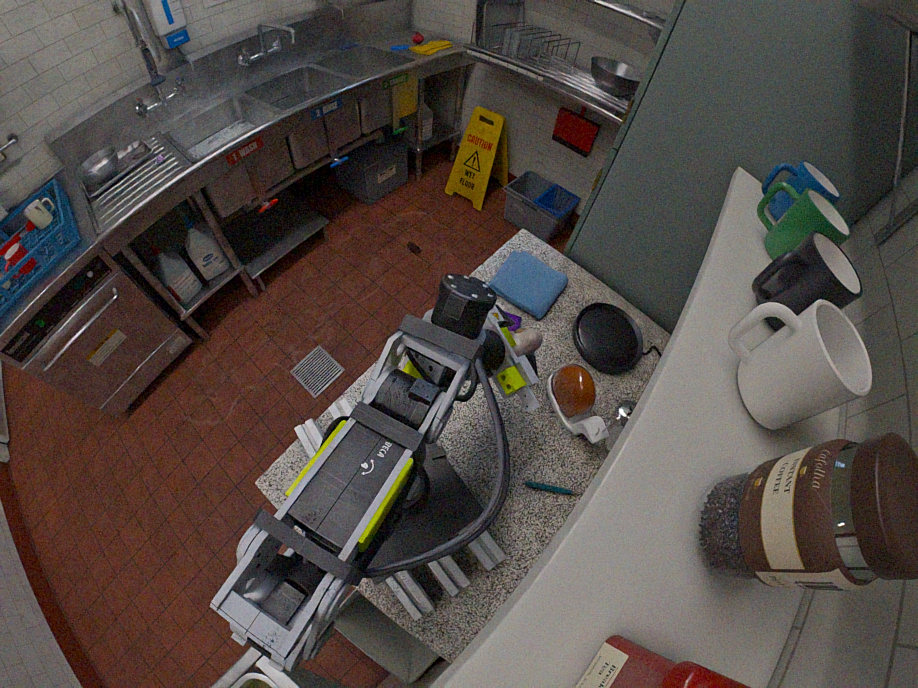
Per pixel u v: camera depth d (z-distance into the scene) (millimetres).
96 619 890
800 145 378
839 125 311
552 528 616
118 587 995
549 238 2114
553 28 1366
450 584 521
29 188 758
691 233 649
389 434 298
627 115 565
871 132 280
